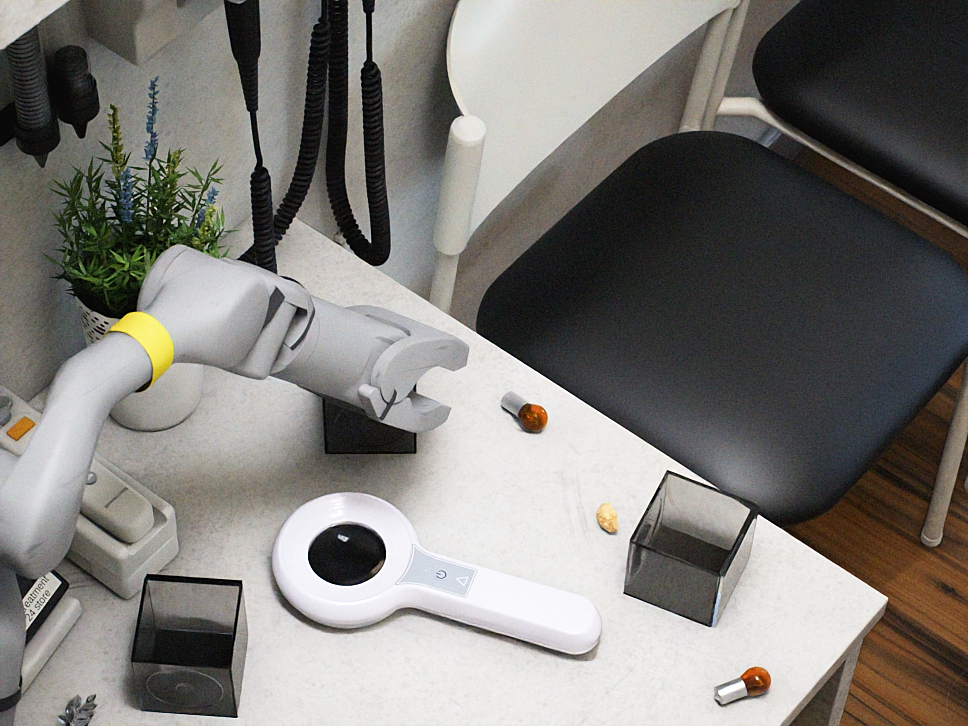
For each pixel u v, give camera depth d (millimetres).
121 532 1887
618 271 2483
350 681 1895
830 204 2557
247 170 2154
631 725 1877
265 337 1677
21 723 1862
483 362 2097
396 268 2496
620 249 2506
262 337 1675
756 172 2580
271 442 2038
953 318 2485
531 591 1905
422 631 1926
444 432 2049
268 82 2104
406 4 2224
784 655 1920
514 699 1889
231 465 2022
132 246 1986
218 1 1863
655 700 1892
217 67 2025
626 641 1925
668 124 2873
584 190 2777
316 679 1896
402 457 2032
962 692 2742
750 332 2427
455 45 2229
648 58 2479
